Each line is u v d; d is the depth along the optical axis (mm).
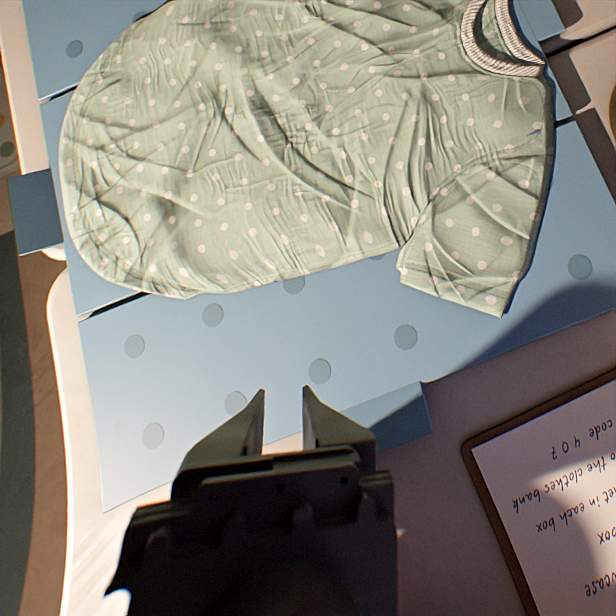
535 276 407
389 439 381
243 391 414
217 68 481
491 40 457
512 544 368
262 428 244
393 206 430
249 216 443
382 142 445
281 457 186
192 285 436
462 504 382
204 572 159
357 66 464
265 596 152
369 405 399
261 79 473
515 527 371
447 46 458
